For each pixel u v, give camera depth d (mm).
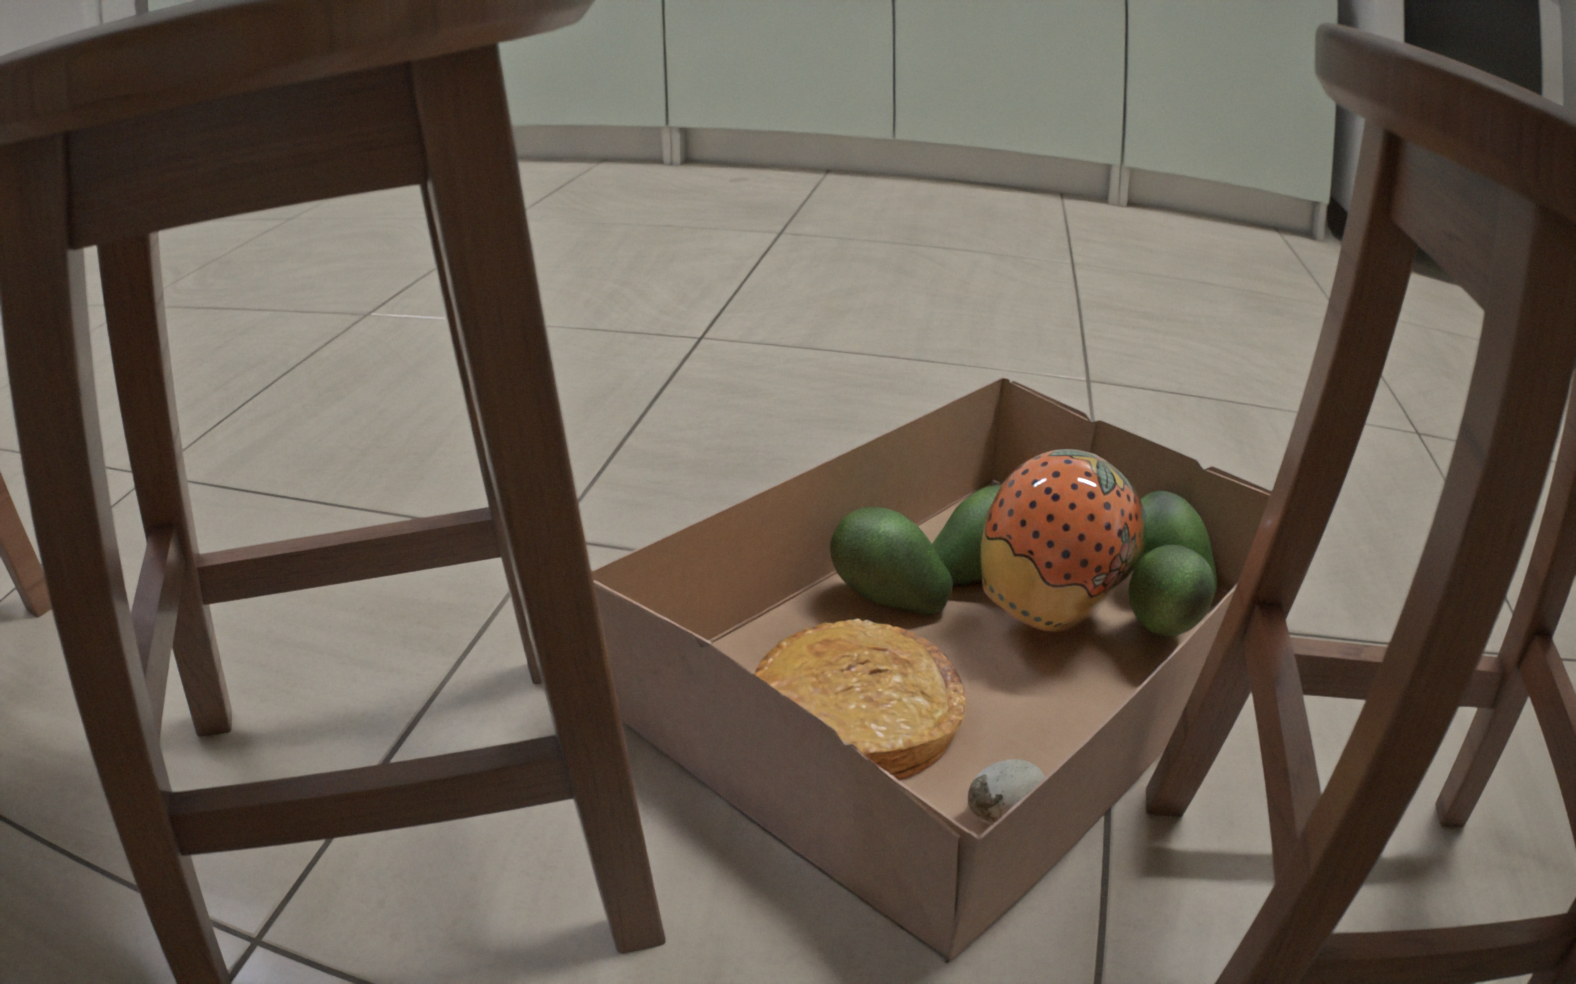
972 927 520
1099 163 1855
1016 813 489
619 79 2017
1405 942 328
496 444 420
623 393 1160
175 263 1735
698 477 997
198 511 977
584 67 2025
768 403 1126
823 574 841
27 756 672
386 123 370
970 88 1818
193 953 480
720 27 1908
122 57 282
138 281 525
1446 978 319
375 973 532
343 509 970
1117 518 680
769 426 1081
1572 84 1317
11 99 290
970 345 1250
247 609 836
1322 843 317
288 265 1652
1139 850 576
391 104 367
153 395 562
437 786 480
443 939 555
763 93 1947
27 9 2135
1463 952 310
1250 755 631
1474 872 486
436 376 1223
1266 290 1450
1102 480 688
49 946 522
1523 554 791
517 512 433
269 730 709
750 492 970
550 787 497
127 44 281
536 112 2101
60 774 658
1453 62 310
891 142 1974
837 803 561
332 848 614
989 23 1746
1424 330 1331
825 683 683
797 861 599
